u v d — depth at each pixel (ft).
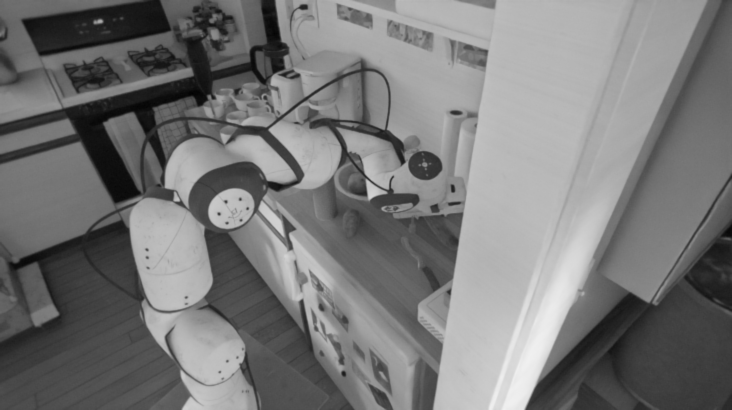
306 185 2.439
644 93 1.349
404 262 3.867
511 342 2.061
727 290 4.607
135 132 7.598
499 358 2.193
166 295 2.229
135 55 8.443
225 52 8.401
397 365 3.571
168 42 9.145
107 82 7.579
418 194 2.919
